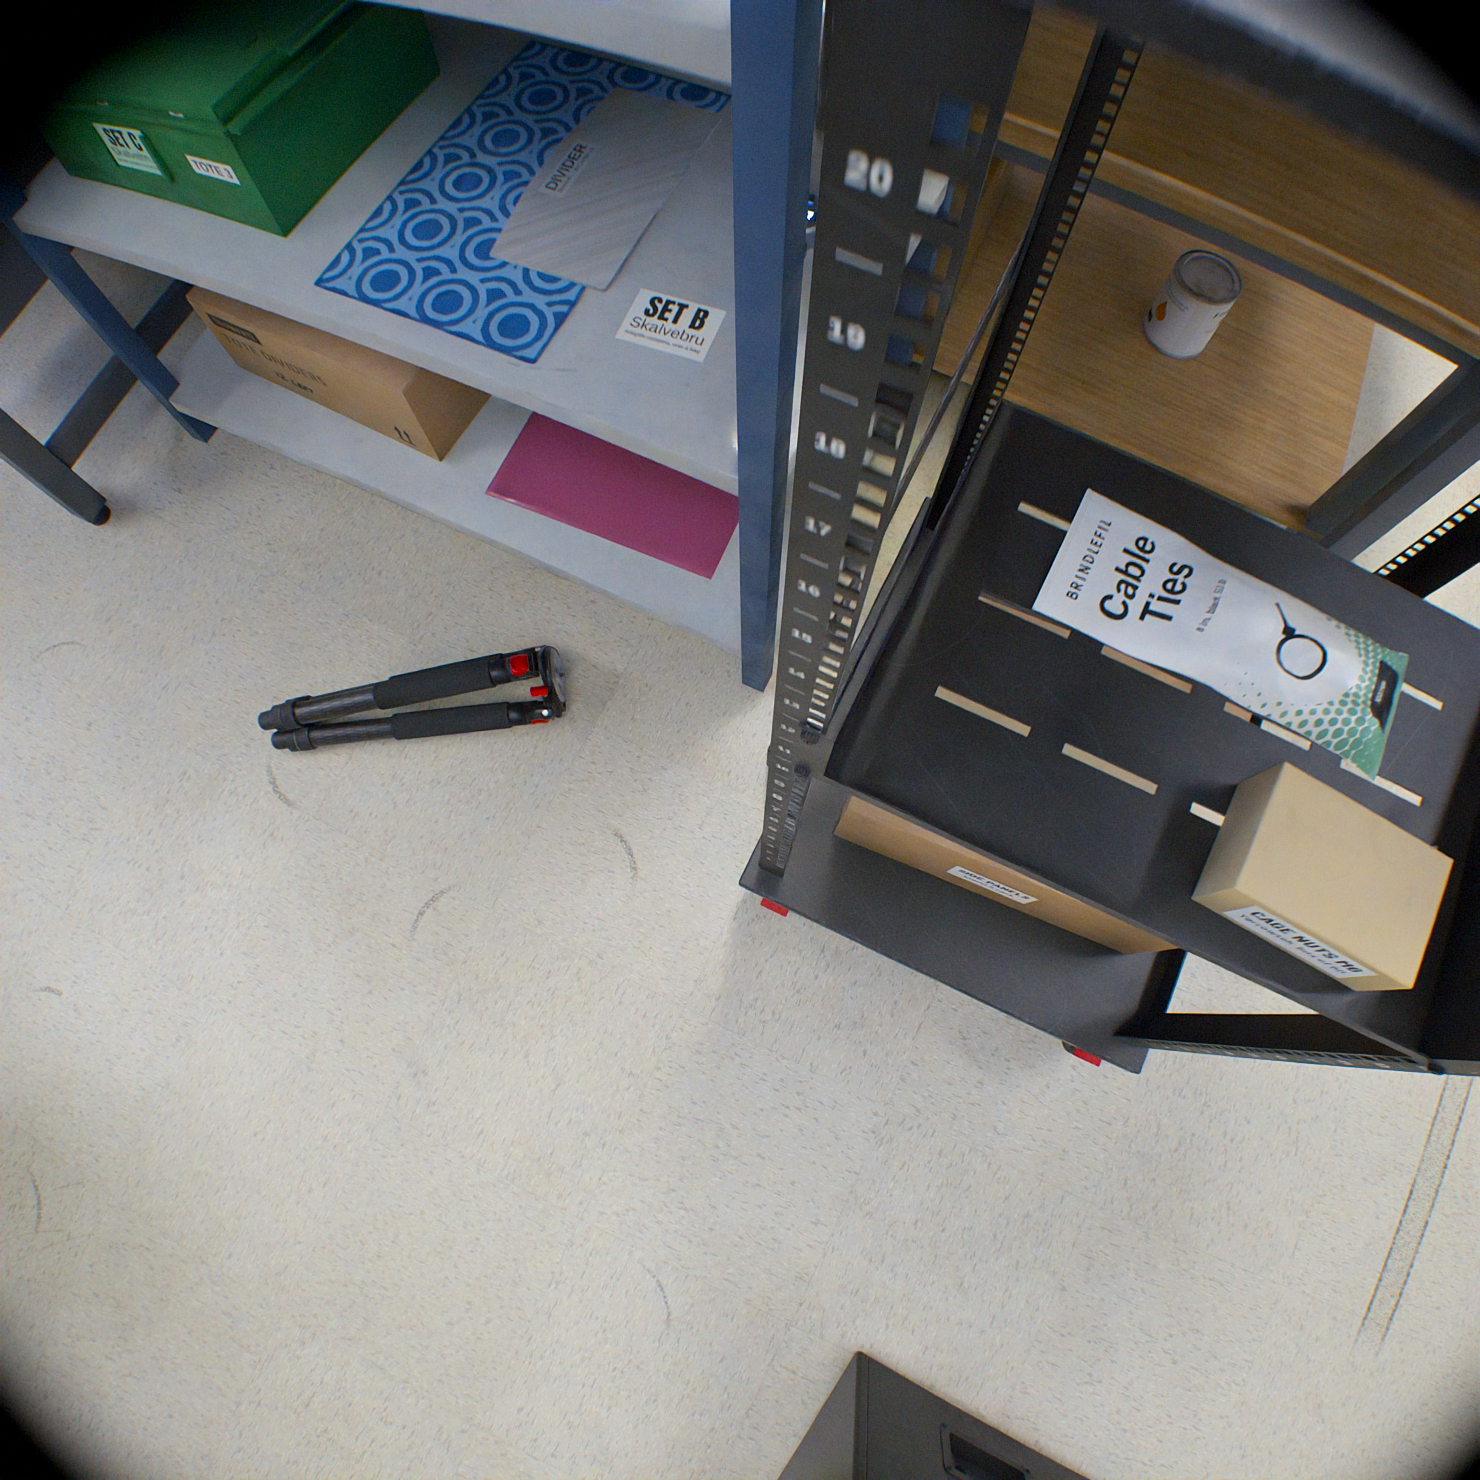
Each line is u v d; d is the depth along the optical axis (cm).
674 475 123.2
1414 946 48.4
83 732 124.6
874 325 19.5
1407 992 53.1
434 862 120.6
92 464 136.8
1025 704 57.7
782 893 106.8
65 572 131.6
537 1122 112.1
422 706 126.4
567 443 124.3
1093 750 56.9
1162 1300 107.2
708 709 127.0
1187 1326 106.3
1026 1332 106.2
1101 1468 101.7
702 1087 113.6
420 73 89.0
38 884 118.5
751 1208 109.9
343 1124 111.4
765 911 119.6
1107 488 62.0
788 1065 114.5
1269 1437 102.3
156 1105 111.2
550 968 117.2
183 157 77.7
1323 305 134.9
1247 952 53.7
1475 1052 47.1
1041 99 80.1
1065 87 77.8
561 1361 104.6
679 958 117.8
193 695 126.4
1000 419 63.4
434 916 118.7
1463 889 54.4
